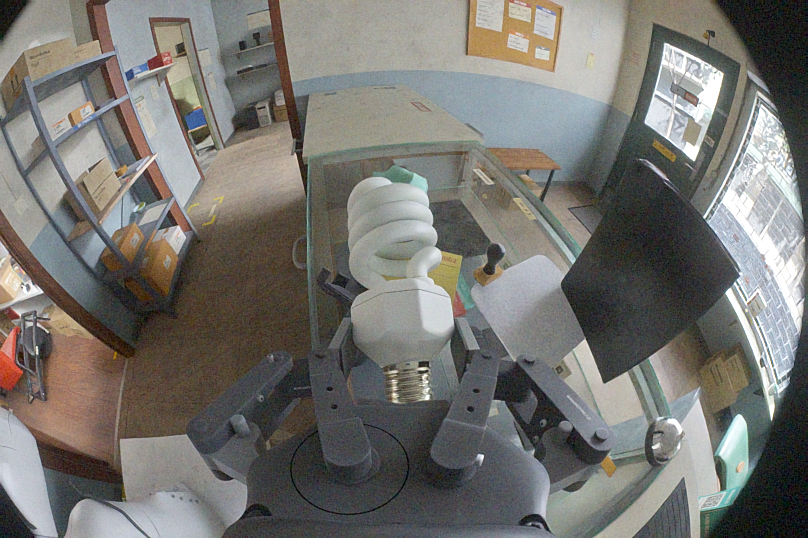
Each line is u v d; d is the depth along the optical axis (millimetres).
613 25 893
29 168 408
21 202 414
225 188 2511
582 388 409
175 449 305
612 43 1038
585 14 902
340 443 55
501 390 94
